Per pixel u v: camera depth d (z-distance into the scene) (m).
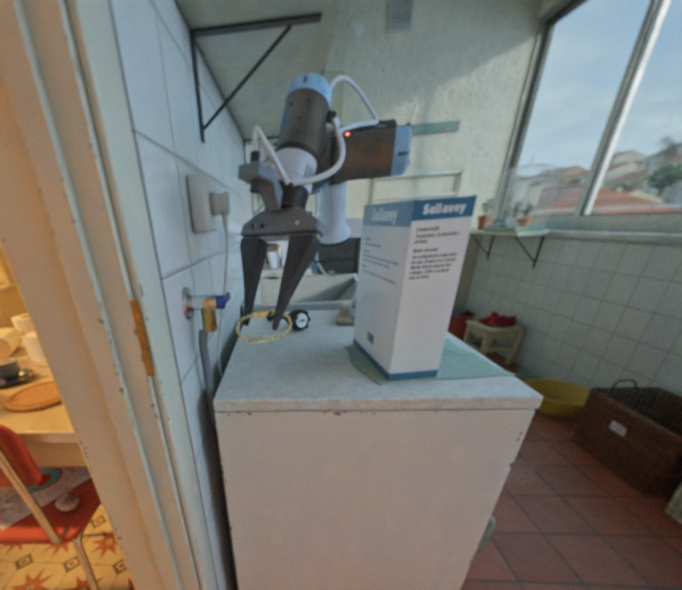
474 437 0.536
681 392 1.506
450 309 0.505
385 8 2.373
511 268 2.626
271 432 0.564
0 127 0.287
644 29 1.681
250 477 0.618
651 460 1.333
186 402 0.510
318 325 0.892
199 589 0.611
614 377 1.813
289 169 0.442
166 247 0.432
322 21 0.548
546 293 2.277
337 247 0.818
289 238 0.457
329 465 0.589
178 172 0.485
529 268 2.433
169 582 0.580
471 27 2.383
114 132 0.303
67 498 0.859
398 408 0.522
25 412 0.735
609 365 1.840
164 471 0.467
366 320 0.640
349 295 1.514
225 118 0.886
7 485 0.696
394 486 0.600
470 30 2.391
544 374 2.304
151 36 0.391
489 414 0.514
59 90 0.271
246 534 0.696
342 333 0.817
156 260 0.405
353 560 0.709
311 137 0.440
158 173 0.408
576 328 2.046
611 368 1.829
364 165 0.503
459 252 0.465
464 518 0.624
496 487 0.582
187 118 0.534
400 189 2.886
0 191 0.311
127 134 0.328
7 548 1.323
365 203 2.958
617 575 1.086
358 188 2.908
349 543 0.684
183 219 0.507
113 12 0.304
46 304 0.361
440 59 2.476
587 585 1.063
